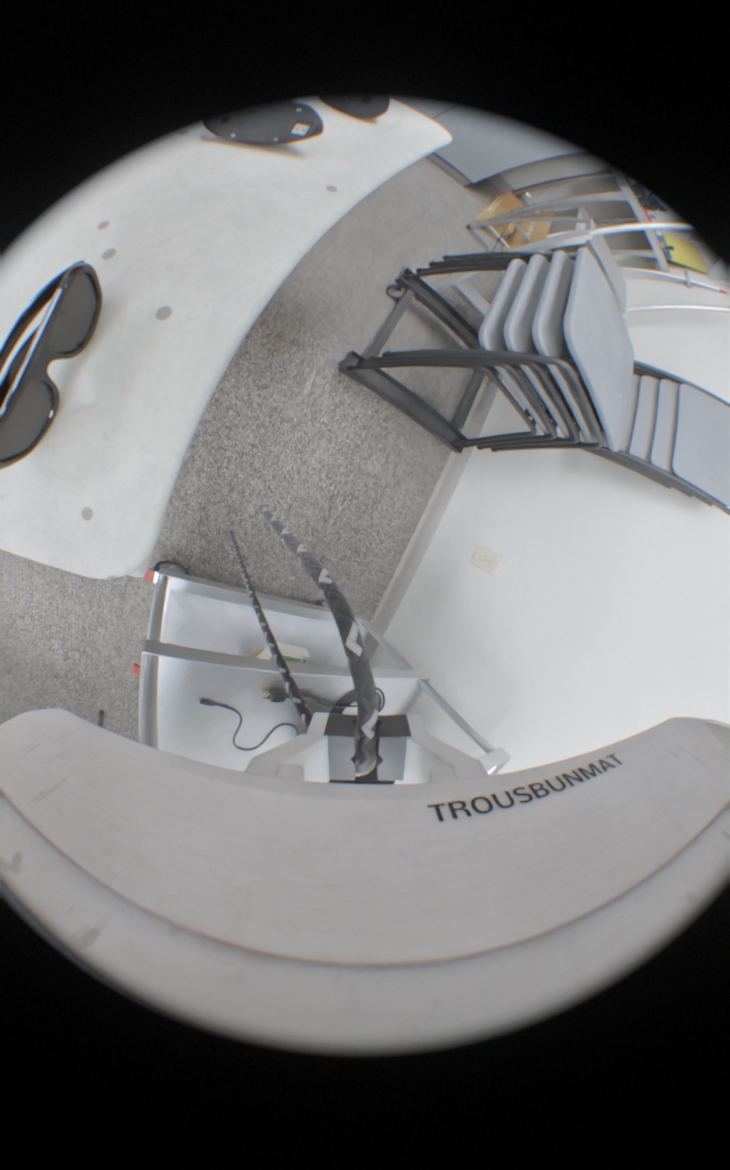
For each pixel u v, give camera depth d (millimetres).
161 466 165
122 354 116
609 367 369
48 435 109
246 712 578
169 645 457
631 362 424
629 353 406
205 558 897
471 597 989
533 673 747
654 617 498
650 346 469
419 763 74
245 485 870
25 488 111
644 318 451
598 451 573
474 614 963
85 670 780
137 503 166
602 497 669
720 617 333
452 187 501
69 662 733
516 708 755
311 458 936
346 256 631
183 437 166
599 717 552
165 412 151
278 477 911
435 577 1138
